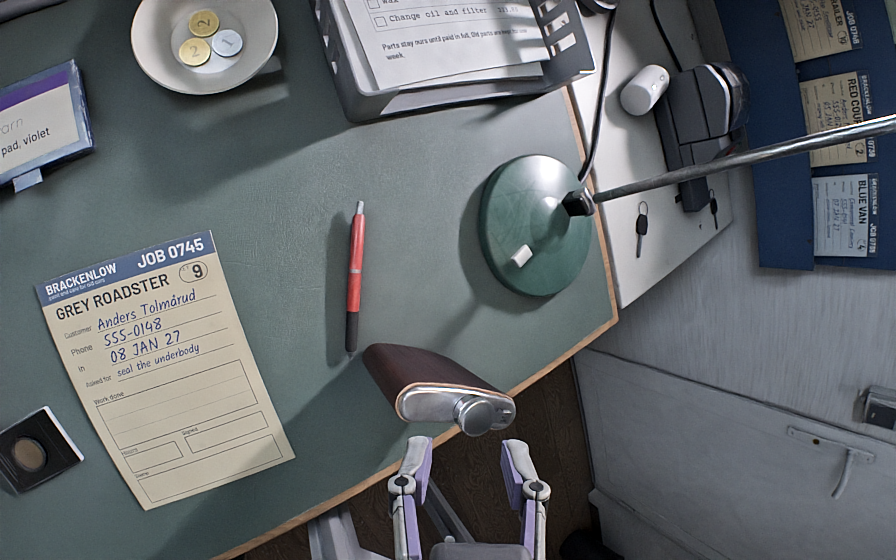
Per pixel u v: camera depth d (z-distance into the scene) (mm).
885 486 438
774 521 755
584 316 408
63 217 177
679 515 1165
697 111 374
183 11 186
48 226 172
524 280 336
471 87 300
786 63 363
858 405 461
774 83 394
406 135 283
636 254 443
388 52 251
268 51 208
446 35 270
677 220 487
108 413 202
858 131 134
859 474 501
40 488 176
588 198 317
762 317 628
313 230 260
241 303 243
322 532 333
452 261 318
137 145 195
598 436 1505
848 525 529
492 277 340
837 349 487
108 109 181
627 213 425
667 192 466
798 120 387
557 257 345
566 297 390
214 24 198
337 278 273
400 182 287
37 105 147
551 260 342
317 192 258
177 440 228
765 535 793
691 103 375
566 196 339
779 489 725
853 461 491
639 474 1326
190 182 216
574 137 368
